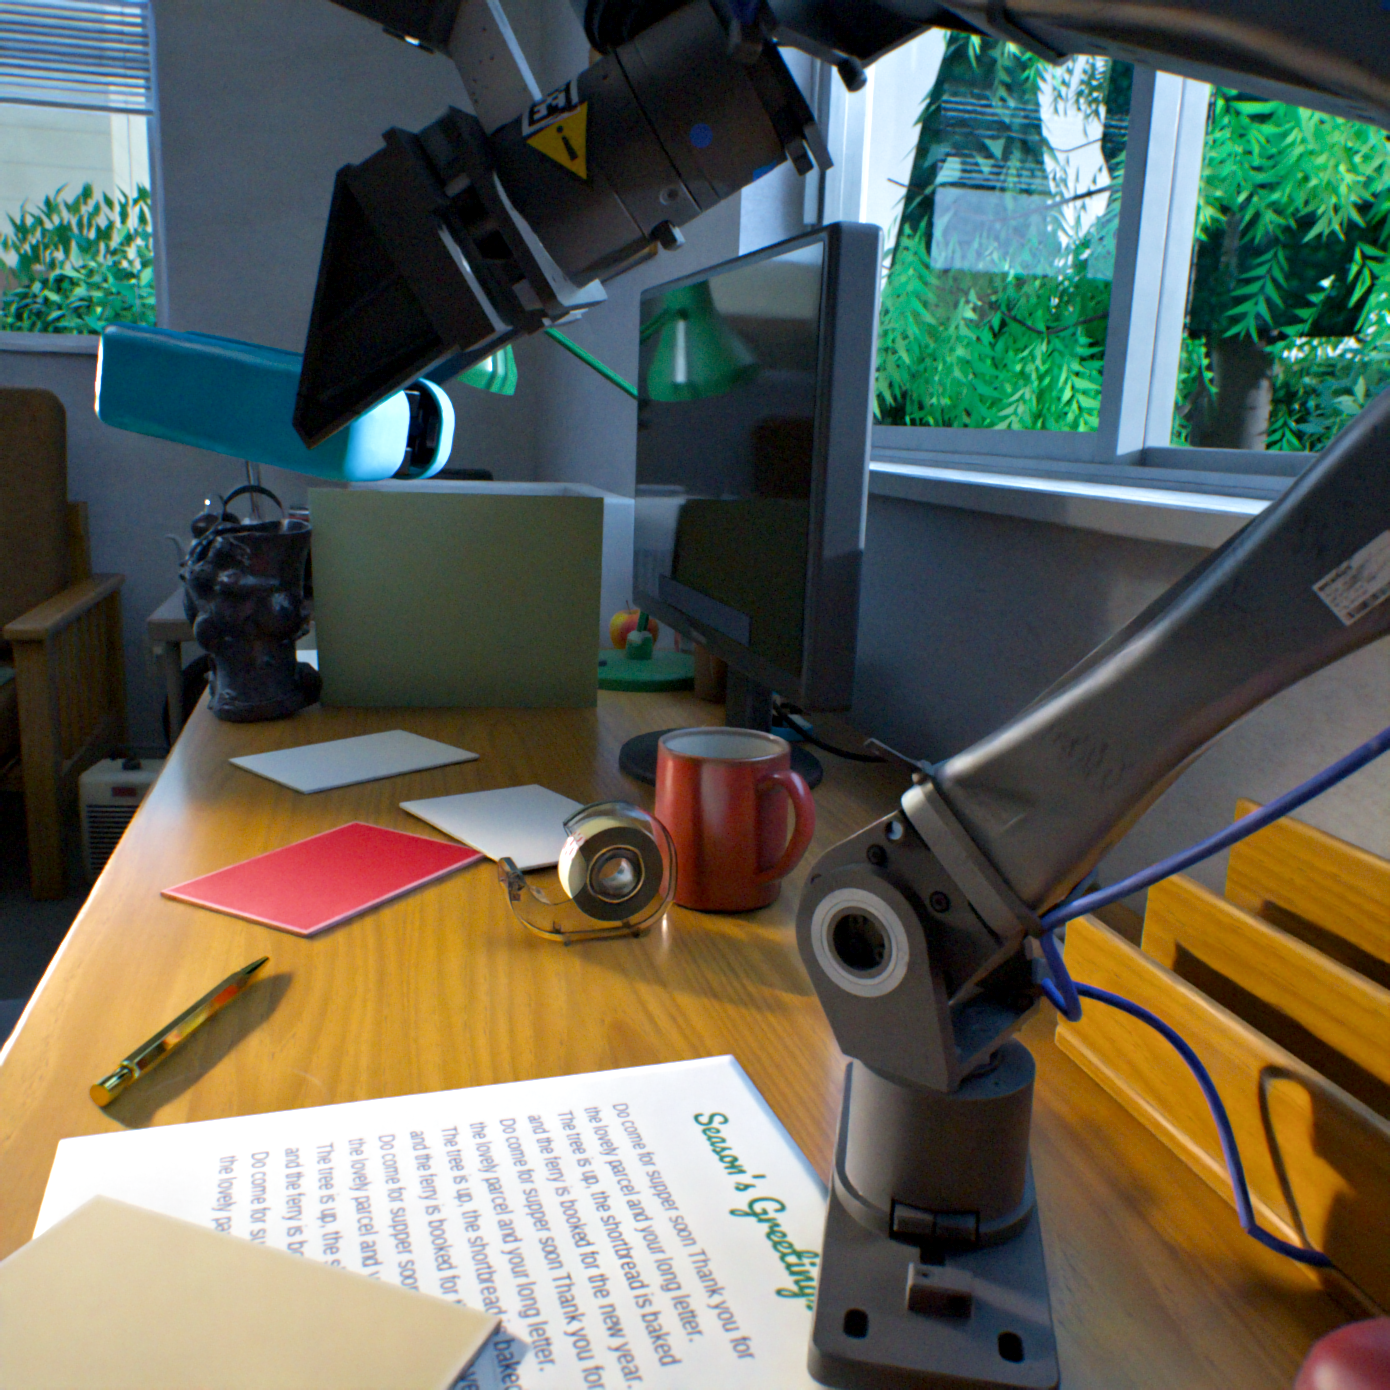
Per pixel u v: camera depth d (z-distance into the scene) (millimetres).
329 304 445
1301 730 666
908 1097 432
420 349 452
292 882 772
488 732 1167
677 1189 483
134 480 3359
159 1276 417
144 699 3483
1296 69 325
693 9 431
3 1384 370
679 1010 630
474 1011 621
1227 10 327
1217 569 353
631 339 2303
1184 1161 511
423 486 1877
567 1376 386
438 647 1239
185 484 3391
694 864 748
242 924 715
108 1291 409
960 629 1047
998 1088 434
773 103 433
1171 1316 423
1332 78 319
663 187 444
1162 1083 524
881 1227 441
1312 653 340
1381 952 518
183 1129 510
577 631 1251
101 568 3385
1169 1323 420
